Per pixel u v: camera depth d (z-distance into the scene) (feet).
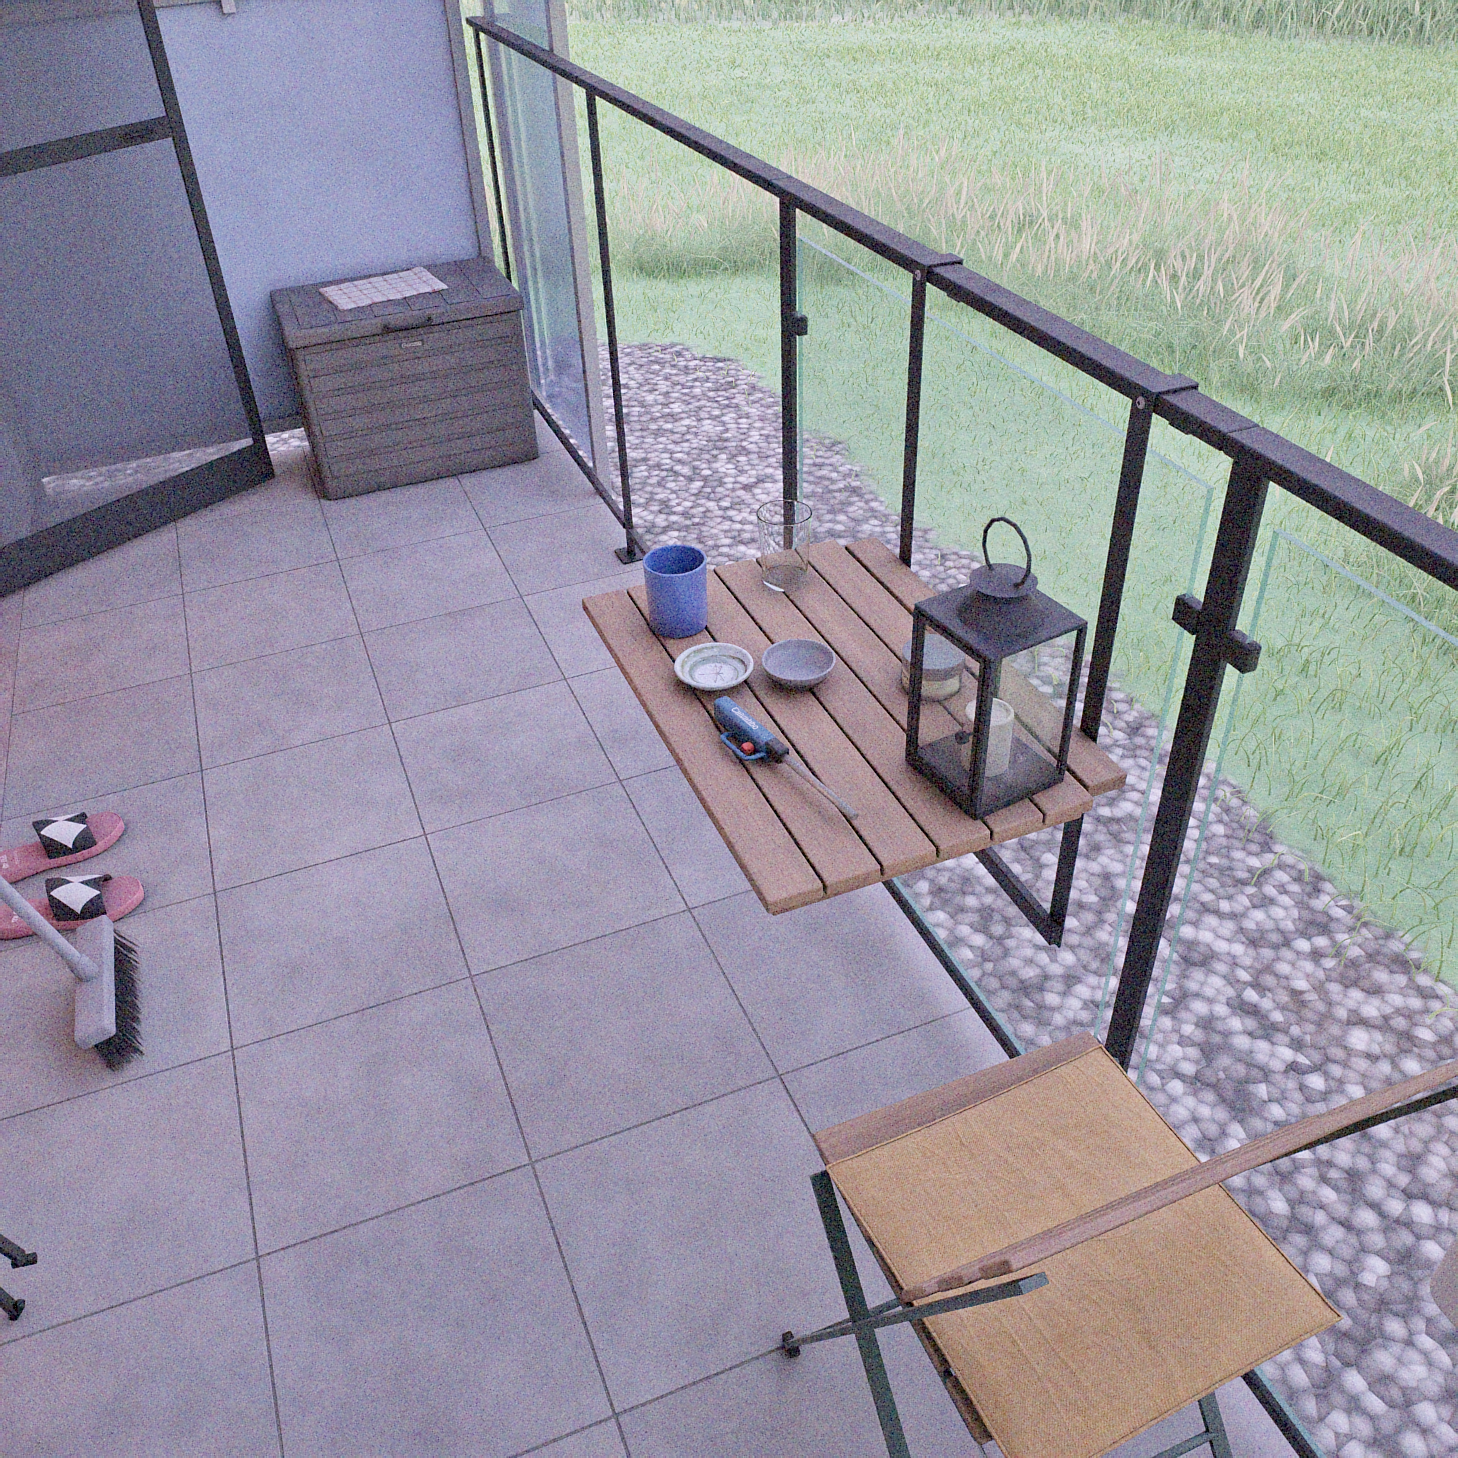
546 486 12.064
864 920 7.373
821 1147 4.428
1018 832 4.402
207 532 11.584
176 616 10.406
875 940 7.244
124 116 10.061
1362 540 10.998
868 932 7.296
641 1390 5.245
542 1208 5.948
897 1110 4.538
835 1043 6.667
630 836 8.032
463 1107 6.422
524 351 11.920
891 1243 4.051
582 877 7.747
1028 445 13.063
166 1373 5.354
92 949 6.883
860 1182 4.236
